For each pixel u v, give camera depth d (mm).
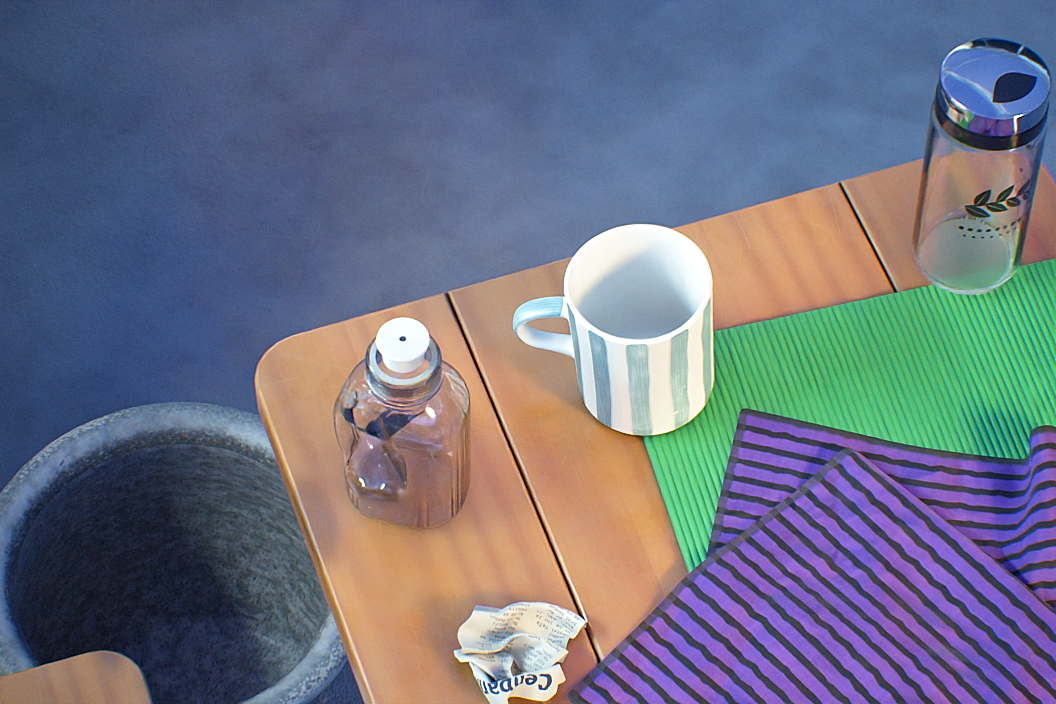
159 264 2648
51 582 2300
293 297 2630
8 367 2585
